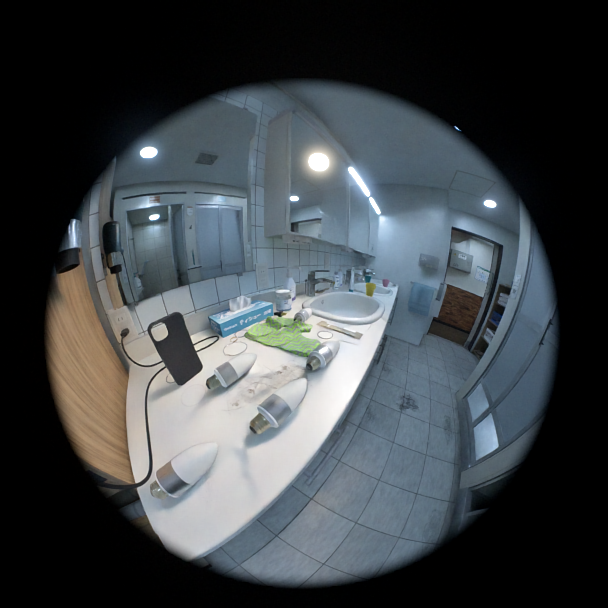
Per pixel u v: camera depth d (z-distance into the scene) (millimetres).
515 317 318
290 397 199
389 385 1201
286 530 289
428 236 1144
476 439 384
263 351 363
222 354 345
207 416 190
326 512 385
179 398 209
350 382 272
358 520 314
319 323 504
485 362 617
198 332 446
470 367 1215
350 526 290
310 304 692
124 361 244
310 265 869
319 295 804
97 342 129
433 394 1010
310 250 818
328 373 297
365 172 972
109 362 162
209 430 169
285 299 625
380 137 370
